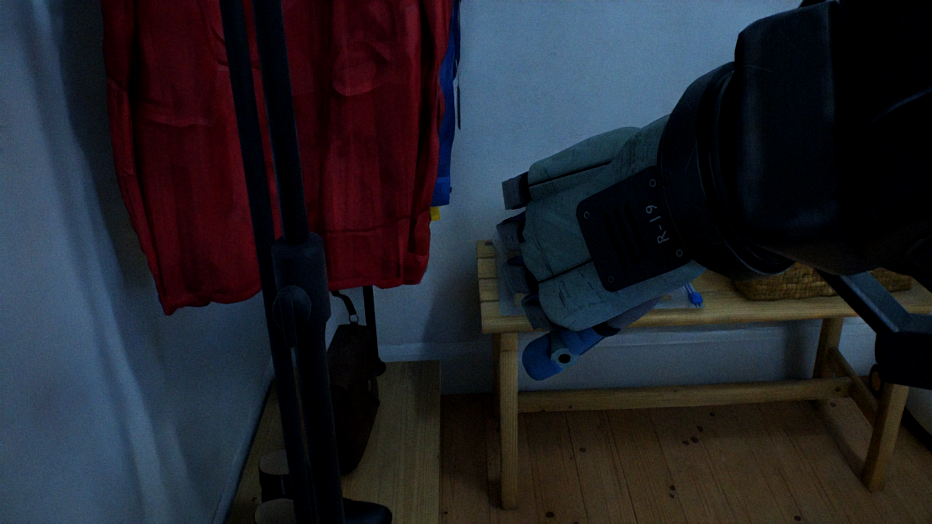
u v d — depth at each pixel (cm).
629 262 28.1
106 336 109.5
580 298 30.1
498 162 183.0
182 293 107.3
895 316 24.9
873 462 166.8
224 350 163.5
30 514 88.0
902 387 158.0
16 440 85.8
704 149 23.7
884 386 161.6
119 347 113.6
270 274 91.4
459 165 183.2
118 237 114.4
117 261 113.9
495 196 186.4
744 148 22.4
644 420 194.6
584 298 30.0
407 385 188.7
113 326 111.8
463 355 202.7
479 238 190.9
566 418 196.5
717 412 195.9
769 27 22.6
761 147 21.9
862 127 18.6
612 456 183.7
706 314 149.5
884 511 163.9
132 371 117.8
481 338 202.4
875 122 18.0
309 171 104.4
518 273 33.1
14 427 85.5
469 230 190.0
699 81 25.1
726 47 172.6
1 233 84.3
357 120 97.5
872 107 18.1
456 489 176.6
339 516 59.4
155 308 127.6
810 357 203.2
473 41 171.7
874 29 18.3
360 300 197.7
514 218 33.5
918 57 16.8
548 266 30.5
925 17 16.8
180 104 96.9
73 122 101.5
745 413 195.0
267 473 137.9
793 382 177.6
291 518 133.7
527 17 169.7
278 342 95.0
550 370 34.9
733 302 152.9
